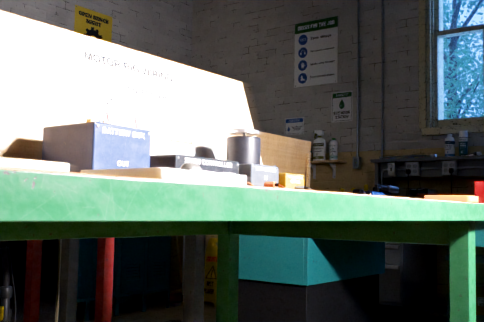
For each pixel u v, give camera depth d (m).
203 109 1.575
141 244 5.259
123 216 0.484
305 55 5.674
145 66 1.450
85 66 1.293
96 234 1.313
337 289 2.583
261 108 5.933
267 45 5.948
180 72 1.553
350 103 5.360
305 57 5.672
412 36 5.068
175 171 0.633
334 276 2.545
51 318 4.368
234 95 1.717
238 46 6.163
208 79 1.642
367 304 2.805
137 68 1.425
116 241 5.038
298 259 2.406
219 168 1.269
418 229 1.364
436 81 4.972
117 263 5.042
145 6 6.021
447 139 4.665
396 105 5.106
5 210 0.402
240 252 2.577
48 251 4.366
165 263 5.485
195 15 6.547
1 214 0.400
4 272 2.903
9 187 0.405
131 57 1.422
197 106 1.559
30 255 2.466
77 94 1.248
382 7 5.233
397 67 5.126
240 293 2.573
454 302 1.298
